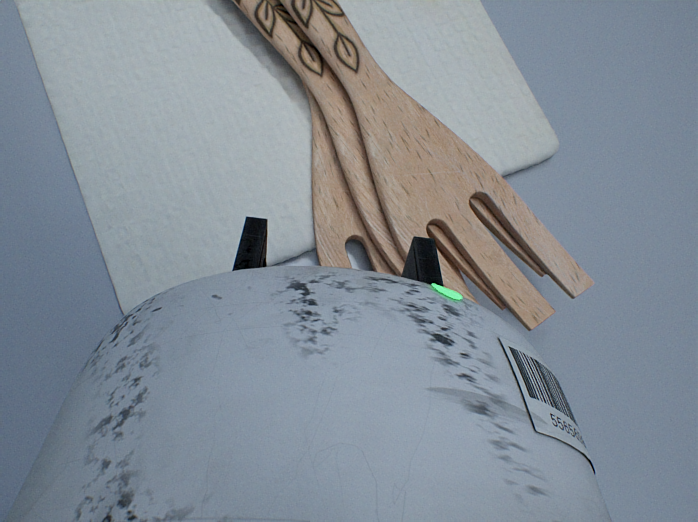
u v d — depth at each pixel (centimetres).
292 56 20.5
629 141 25.6
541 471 5.4
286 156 21.7
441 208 19.3
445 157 19.7
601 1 27.2
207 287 6.6
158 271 19.9
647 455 22.3
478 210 20.5
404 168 19.2
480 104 23.5
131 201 20.2
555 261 19.1
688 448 22.7
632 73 26.5
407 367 5.6
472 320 6.7
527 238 19.4
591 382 22.6
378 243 19.6
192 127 21.3
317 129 21.2
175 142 21.0
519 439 5.5
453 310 6.7
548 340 22.8
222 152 21.3
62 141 21.5
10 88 21.6
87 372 6.3
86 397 5.8
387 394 5.3
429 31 24.0
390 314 6.2
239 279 6.7
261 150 21.5
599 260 24.0
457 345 6.1
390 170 19.1
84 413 5.6
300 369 5.4
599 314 23.4
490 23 24.5
